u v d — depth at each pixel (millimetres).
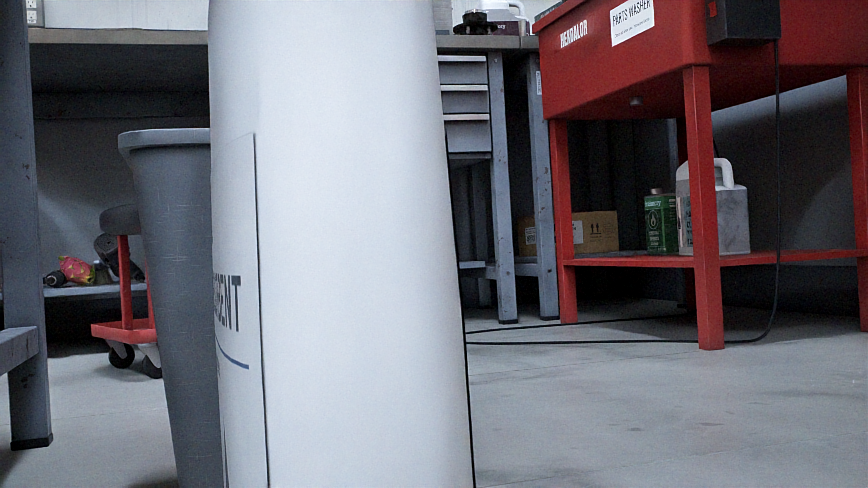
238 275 418
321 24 383
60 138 2950
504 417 1264
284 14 385
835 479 868
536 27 2520
